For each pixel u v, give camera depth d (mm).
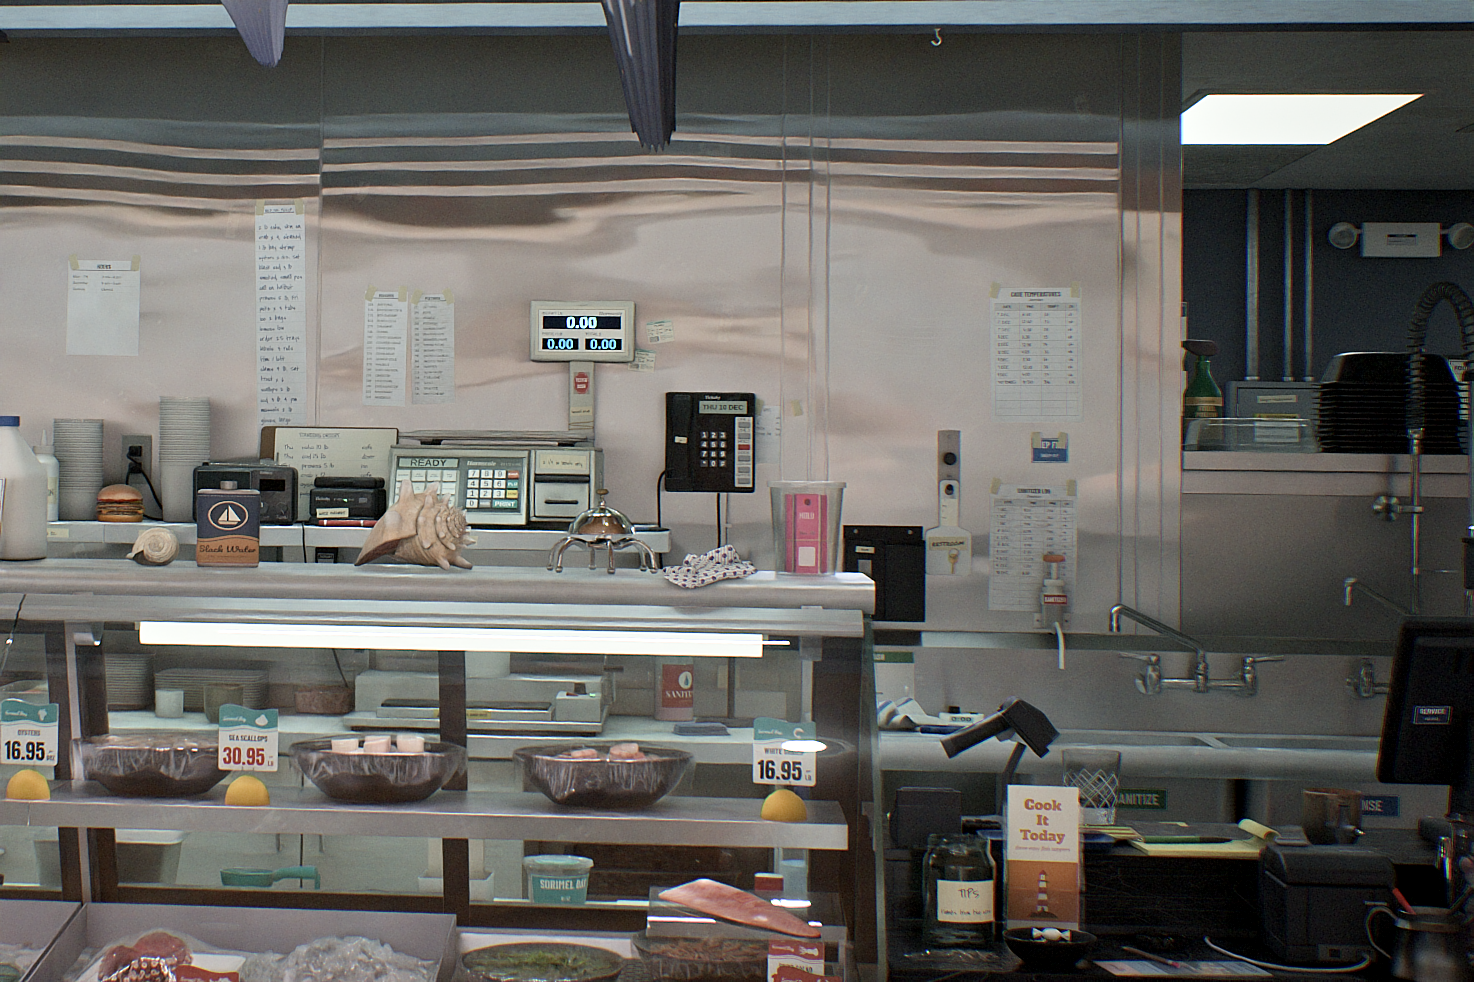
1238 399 9882
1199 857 4021
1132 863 4030
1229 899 4015
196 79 6589
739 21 5599
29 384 6607
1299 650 6197
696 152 6446
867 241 6393
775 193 6421
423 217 6514
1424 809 5610
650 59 4226
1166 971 3742
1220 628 6268
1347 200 9959
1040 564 6319
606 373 6450
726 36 6448
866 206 6396
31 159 6628
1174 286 6306
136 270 6586
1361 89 7342
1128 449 6304
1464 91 7374
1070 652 6246
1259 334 9976
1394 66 6938
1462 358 9877
